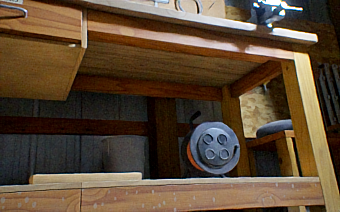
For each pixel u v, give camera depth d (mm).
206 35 1409
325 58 2847
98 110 2001
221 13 2369
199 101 2303
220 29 1433
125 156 1527
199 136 1465
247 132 2307
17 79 1414
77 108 1976
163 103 1982
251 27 1470
